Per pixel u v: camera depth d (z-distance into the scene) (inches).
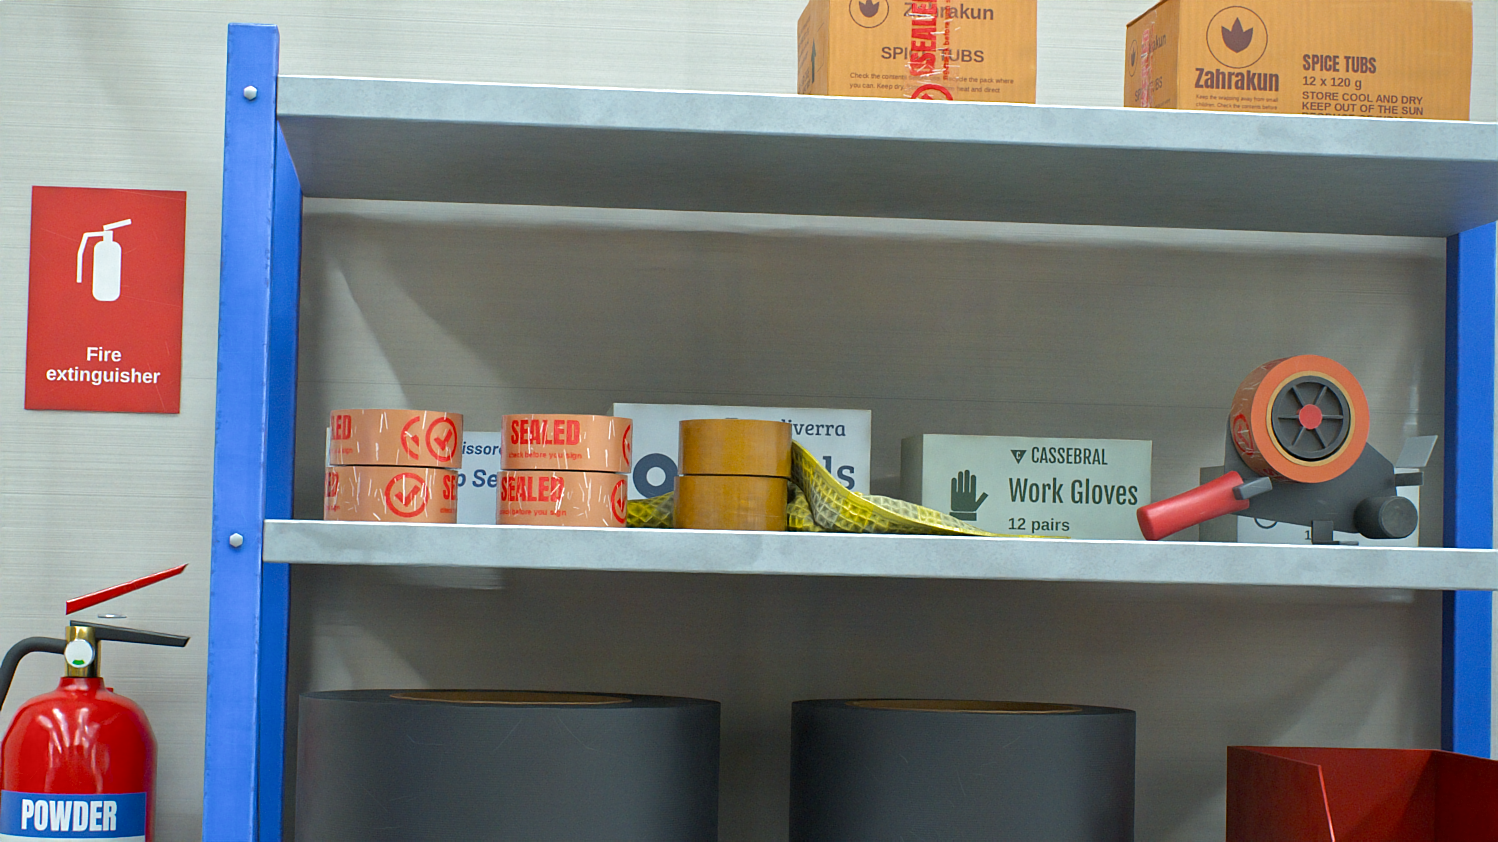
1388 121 98.84
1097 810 102.60
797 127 96.78
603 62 118.35
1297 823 104.35
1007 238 119.71
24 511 115.19
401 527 94.84
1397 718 120.43
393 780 98.72
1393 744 120.36
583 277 117.86
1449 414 119.68
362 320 116.88
